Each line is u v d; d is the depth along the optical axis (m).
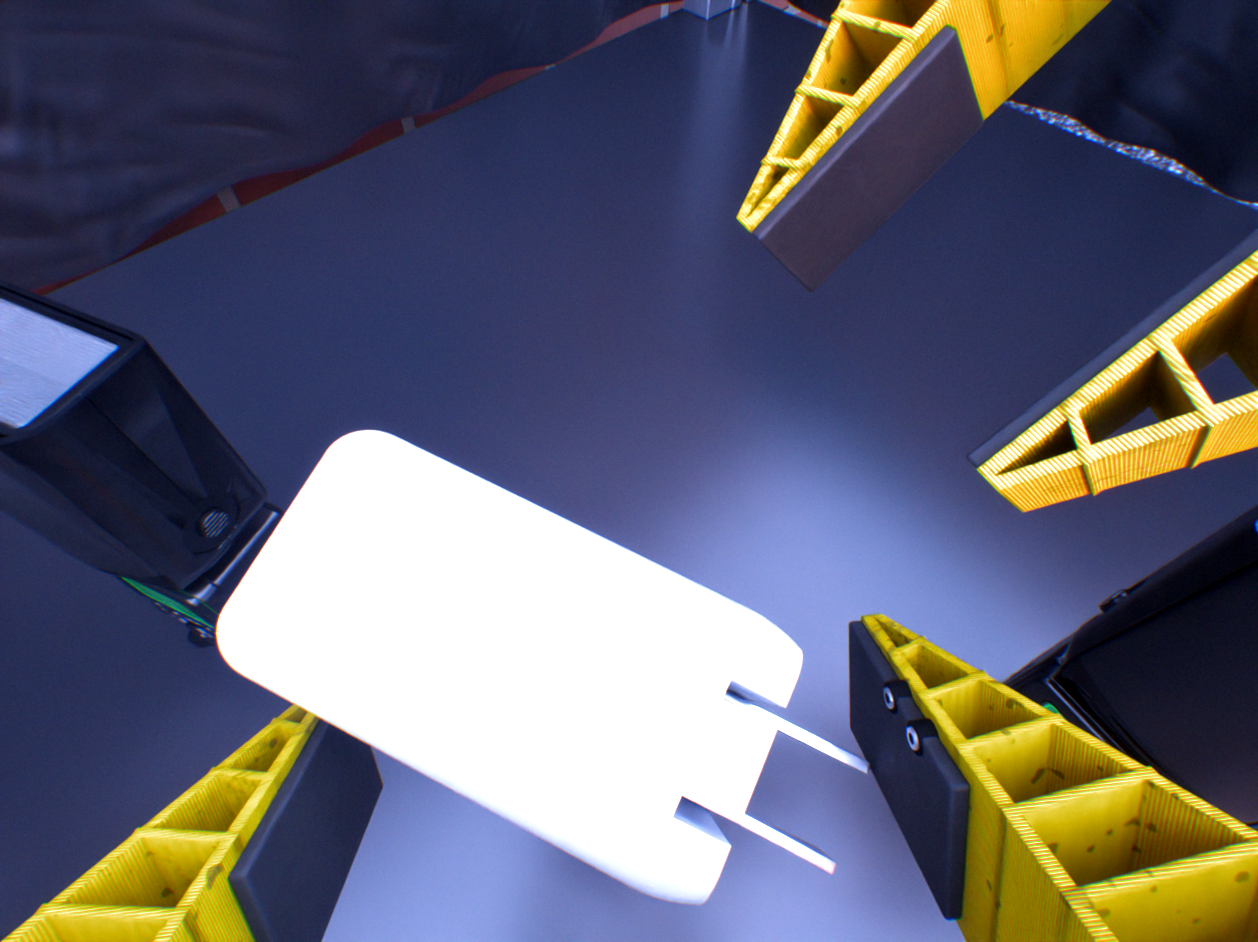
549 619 0.082
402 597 0.082
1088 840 0.067
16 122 0.403
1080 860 0.068
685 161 0.565
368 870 0.277
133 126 0.459
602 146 0.575
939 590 0.352
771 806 0.293
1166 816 0.065
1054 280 0.490
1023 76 0.094
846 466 0.394
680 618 0.082
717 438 0.404
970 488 0.387
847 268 0.493
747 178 0.553
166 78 0.462
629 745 0.078
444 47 0.570
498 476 0.386
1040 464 0.067
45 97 0.412
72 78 0.420
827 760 0.304
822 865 0.093
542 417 0.410
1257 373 0.072
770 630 0.084
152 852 0.076
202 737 0.305
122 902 0.073
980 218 0.529
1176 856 0.065
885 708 0.088
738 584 0.351
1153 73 0.549
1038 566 0.360
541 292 0.472
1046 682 0.232
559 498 0.379
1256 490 0.390
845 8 0.086
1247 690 0.165
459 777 0.078
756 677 0.081
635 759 0.077
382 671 0.079
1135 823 0.068
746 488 0.385
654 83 0.636
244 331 0.446
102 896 0.071
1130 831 0.068
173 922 0.064
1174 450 0.067
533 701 0.079
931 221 0.526
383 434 0.091
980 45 0.086
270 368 0.428
